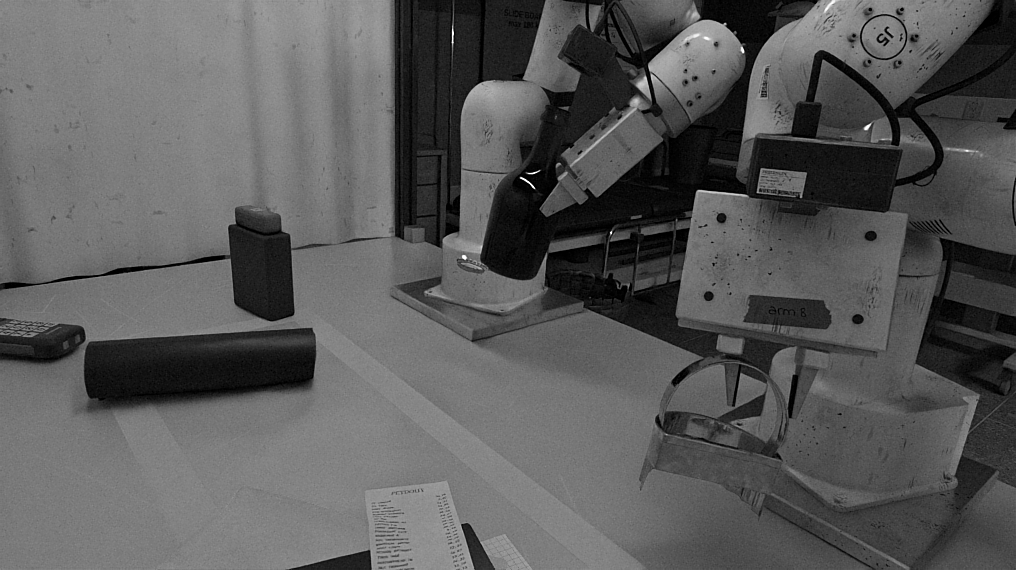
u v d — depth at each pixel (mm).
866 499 495
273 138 1066
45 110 863
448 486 514
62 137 880
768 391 556
